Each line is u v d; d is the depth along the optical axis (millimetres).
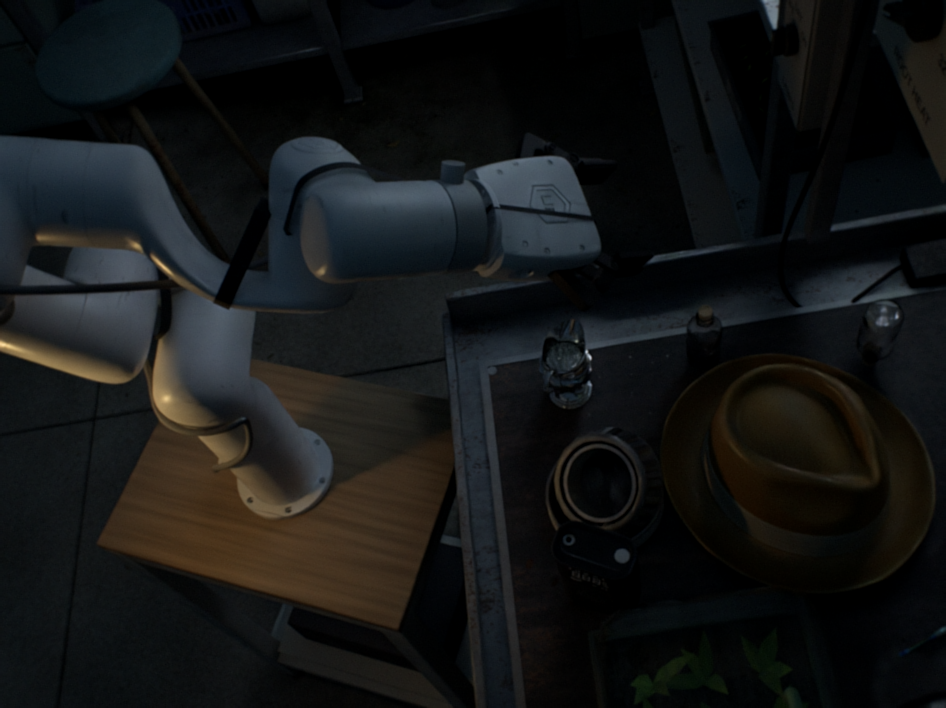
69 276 977
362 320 2271
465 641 1704
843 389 989
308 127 2619
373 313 2275
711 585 1028
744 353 1158
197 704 1882
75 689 1939
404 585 1170
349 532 1216
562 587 1054
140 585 2028
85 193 758
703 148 2098
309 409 1316
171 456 1316
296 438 1182
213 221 2506
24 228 763
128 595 2021
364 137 2565
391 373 2184
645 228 2265
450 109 2563
